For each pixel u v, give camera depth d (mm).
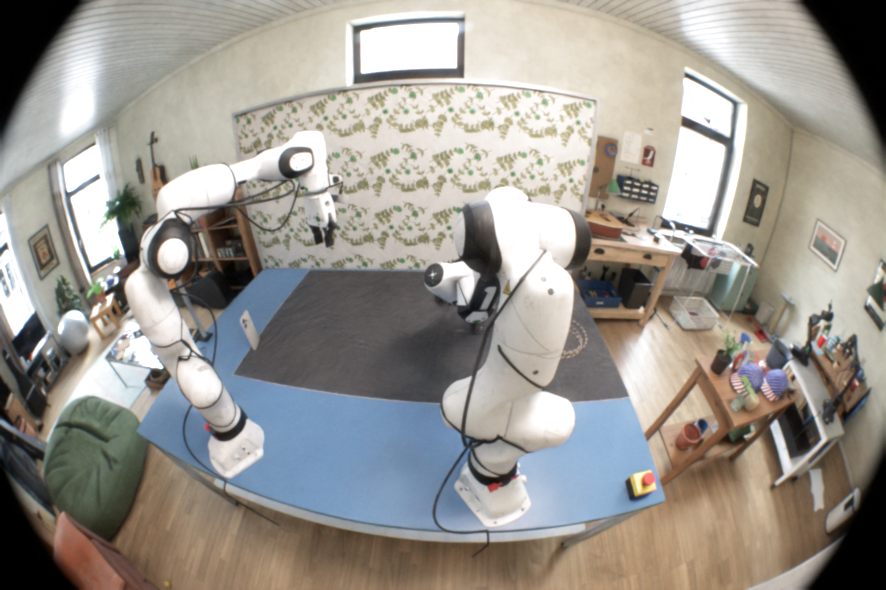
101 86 737
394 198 1419
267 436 769
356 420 857
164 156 2230
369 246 1583
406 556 1048
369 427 839
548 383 423
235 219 2516
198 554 766
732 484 1009
